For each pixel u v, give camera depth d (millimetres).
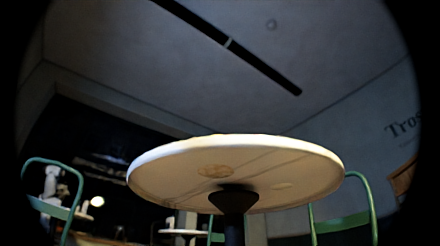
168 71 2659
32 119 2078
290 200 639
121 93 3001
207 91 2965
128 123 3138
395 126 2164
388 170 2065
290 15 1986
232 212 466
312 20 2013
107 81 2811
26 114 1946
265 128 3771
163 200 657
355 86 2791
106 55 2429
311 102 3125
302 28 2100
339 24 2020
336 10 1891
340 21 1989
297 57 2428
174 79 2777
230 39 2209
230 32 2180
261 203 670
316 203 2748
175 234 1907
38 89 2185
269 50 2361
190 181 481
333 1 1816
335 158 337
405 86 2168
